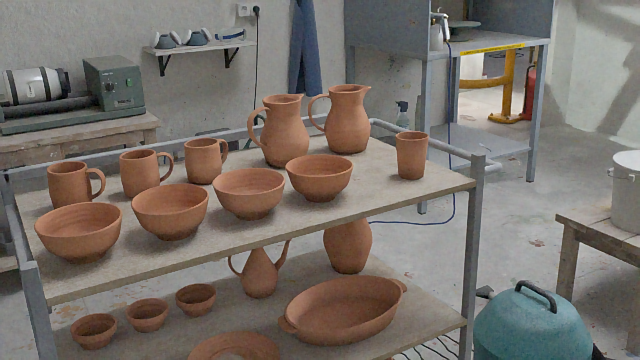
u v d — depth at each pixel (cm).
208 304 155.3
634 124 463.0
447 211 351.1
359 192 134.0
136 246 112.2
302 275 175.3
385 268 177.7
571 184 384.9
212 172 140.5
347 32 374.6
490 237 318.2
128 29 312.5
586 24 481.2
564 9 475.7
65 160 142.2
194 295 162.6
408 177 140.1
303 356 140.2
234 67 348.5
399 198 130.2
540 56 362.2
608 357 223.4
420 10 311.7
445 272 285.3
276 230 116.9
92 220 113.5
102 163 145.5
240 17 341.5
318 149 164.0
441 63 427.3
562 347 168.3
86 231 112.9
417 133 142.6
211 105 348.1
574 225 233.4
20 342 242.7
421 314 154.9
